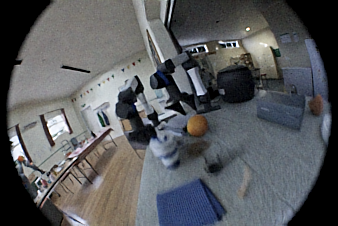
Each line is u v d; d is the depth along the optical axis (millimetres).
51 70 1139
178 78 831
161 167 348
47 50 564
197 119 419
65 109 3083
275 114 241
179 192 210
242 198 120
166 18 634
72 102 3632
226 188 170
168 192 219
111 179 1478
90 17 802
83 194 1019
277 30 853
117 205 860
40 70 722
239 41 4316
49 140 1650
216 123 501
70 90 3054
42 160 1006
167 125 570
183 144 411
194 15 1776
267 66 3117
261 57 3231
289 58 1012
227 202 133
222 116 543
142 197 227
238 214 89
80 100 3691
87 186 1281
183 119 581
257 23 1809
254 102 501
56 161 1686
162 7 486
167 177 289
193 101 442
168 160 296
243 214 81
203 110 742
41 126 1432
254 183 134
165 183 265
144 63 3730
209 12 1633
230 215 97
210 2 1172
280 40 994
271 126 254
